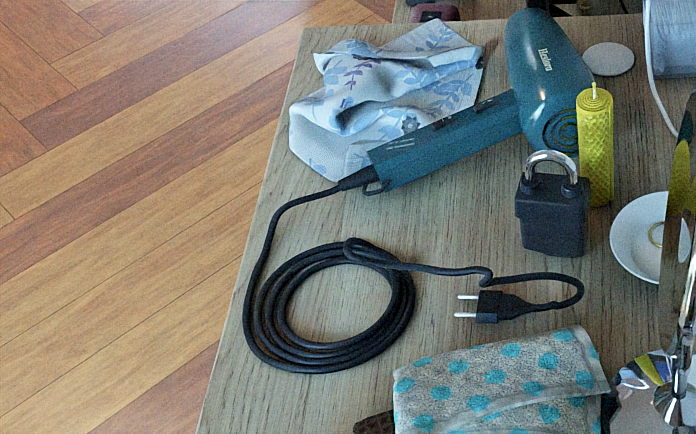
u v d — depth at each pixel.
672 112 1.103
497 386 0.808
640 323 0.906
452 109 1.106
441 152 1.009
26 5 2.548
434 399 0.794
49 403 1.734
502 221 0.994
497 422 0.783
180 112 2.257
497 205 1.009
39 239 1.997
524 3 1.652
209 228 2.012
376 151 1.009
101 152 2.169
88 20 2.501
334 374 0.871
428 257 0.962
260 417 0.843
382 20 2.488
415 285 0.939
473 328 0.904
